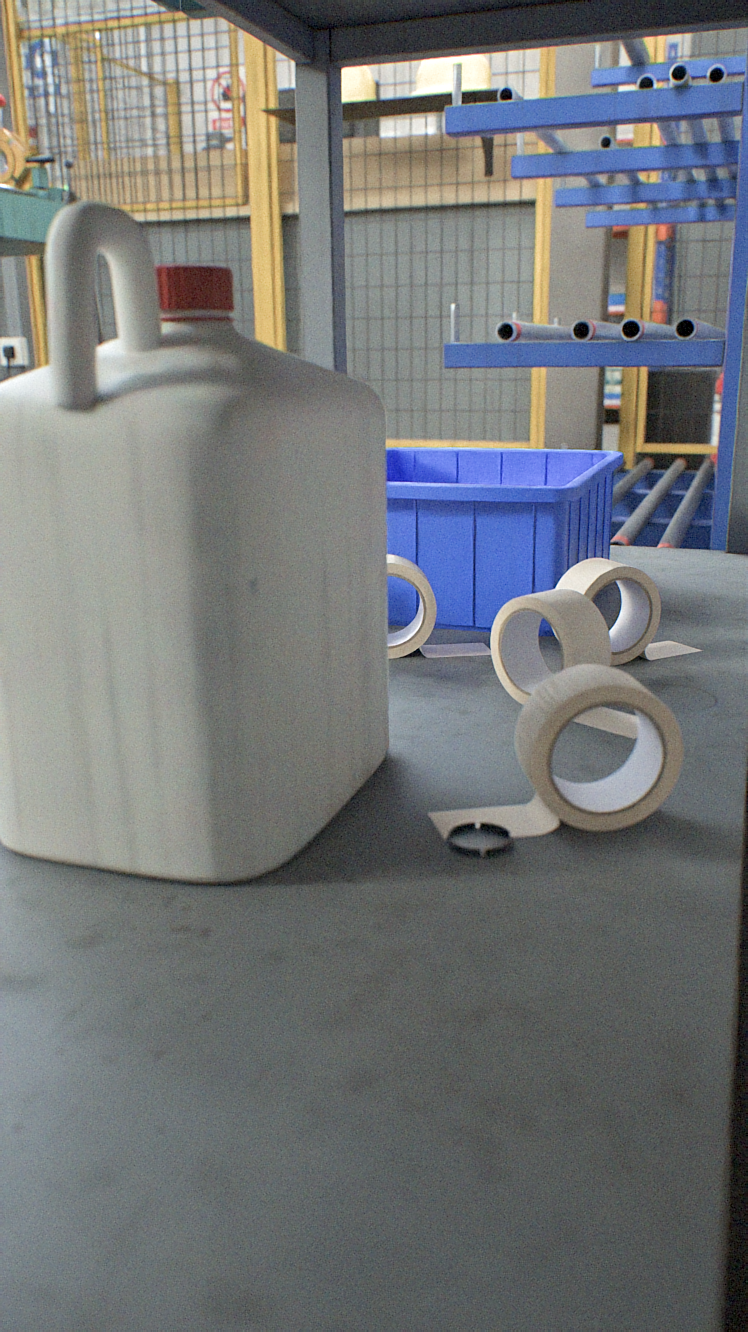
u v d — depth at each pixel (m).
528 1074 0.399
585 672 0.602
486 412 3.642
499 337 1.742
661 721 0.586
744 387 1.346
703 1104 0.382
